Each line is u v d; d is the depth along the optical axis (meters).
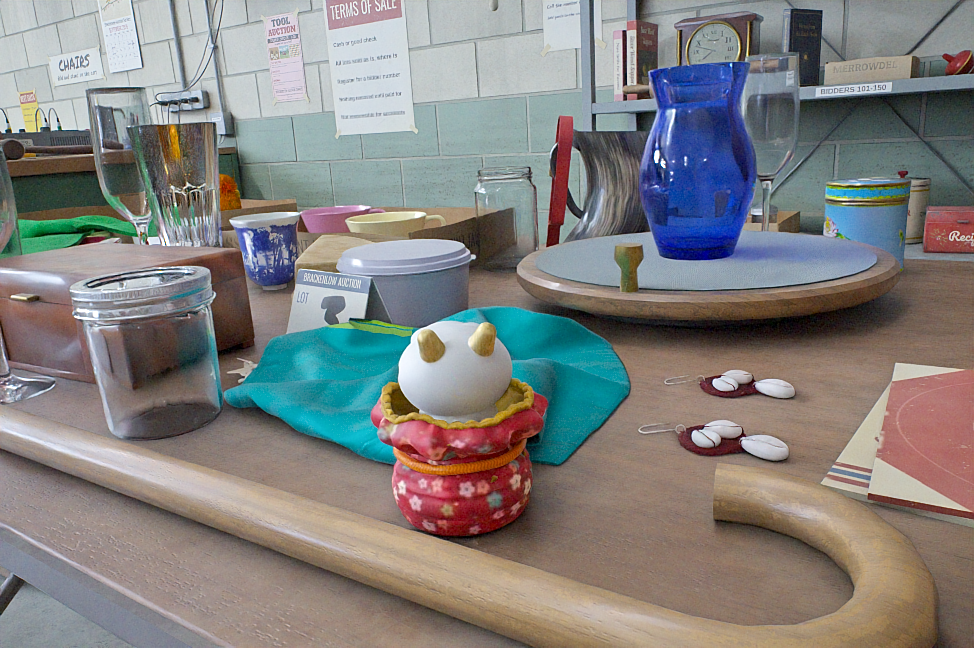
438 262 0.590
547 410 0.371
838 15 1.962
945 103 1.879
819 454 0.341
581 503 0.310
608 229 0.819
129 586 0.270
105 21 3.774
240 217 0.807
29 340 0.536
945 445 0.330
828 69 1.737
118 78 3.848
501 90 2.592
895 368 0.430
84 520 0.321
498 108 2.618
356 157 3.054
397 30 2.774
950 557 0.258
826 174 2.076
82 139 2.959
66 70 4.095
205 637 0.241
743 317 0.499
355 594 0.257
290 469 0.359
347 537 0.257
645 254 0.661
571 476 0.334
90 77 3.982
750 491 0.275
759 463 0.336
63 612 1.475
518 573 0.226
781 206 2.166
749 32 1.912
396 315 0.593
